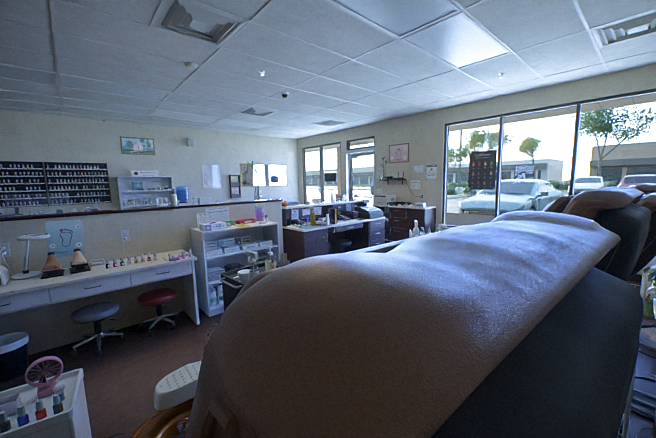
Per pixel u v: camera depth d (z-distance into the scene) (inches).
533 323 5.19
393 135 251.01
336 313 4.75
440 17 94.32
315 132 309.64
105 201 233.08
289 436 3.74
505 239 8.79
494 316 4.95
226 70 134.69
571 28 103.37
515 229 10.10
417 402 3.64
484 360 4.07
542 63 134.80
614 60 132.96
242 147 309.14
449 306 4.73
